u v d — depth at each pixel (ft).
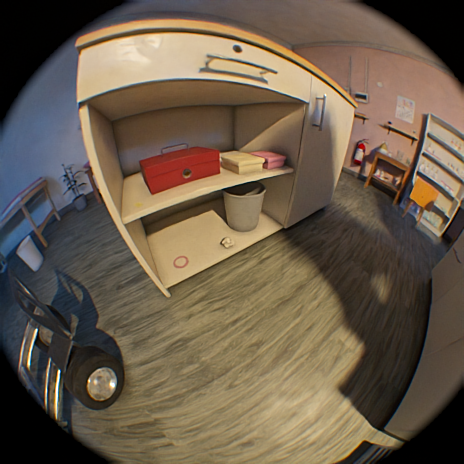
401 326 1.328
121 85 0.391
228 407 0.895
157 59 0.384
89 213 3.629
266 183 2.634
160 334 1.499
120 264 2.255
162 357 1.275
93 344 1.094
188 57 0.475
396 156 4.390
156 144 1.957
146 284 2.030
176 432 0.513
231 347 1.477
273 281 2.199
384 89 2.697
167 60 0.426
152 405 0.744
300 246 2.757
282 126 1.795
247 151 2.627
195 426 0.640
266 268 2.378
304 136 1.642
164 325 1.601
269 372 1.239
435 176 2.677
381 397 0.582
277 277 2.252
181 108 1.789
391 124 3.527
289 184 2.235
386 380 0.764
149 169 1.150
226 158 1.704
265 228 2.670
